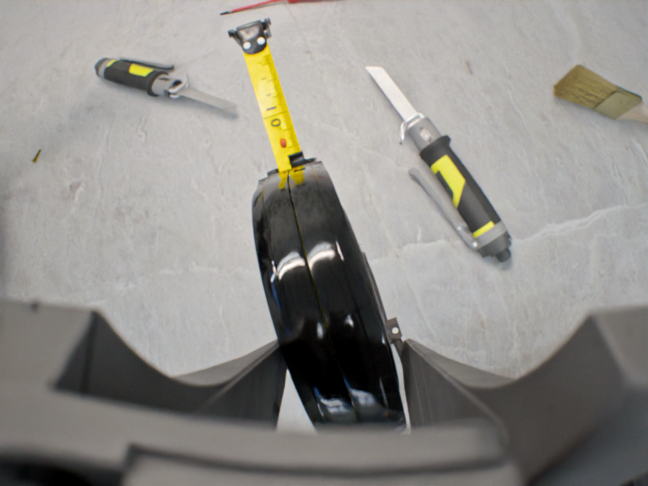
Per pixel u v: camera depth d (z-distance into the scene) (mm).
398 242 360
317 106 392
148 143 397
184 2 440
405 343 139
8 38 458
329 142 383
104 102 415
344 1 421
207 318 357
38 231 388
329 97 394
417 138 357
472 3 413
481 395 66
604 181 359
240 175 382
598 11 406
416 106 386
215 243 370
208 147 391
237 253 367
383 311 163
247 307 357
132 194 387
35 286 374
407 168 374
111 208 385
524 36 400
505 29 403
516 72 390
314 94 395
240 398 85
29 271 379
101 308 365
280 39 413
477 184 342
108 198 388
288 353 117
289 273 120
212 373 86
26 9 468
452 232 359
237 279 362
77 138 408
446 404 85
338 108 390
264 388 108
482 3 413
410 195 368
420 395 111
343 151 381
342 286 117
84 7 459
